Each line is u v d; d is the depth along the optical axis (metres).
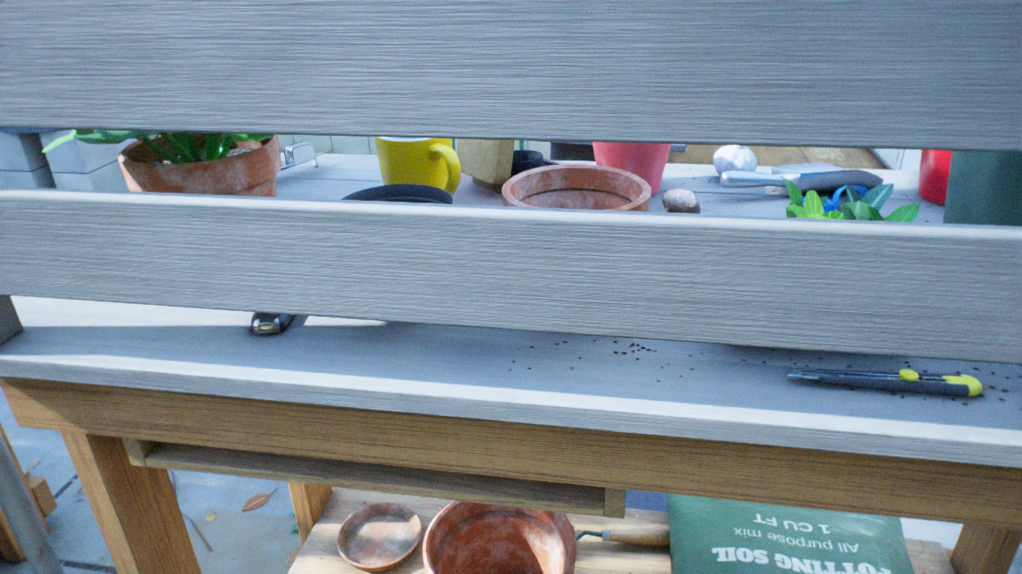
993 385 0.533
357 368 0.574
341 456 0.630
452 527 1.078
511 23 0.408
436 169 0.798
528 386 0.546
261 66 0.446
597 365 0.570
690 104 0.412
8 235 0.544
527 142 3.344
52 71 0.472
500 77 0.423
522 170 0.936
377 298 0.512
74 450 0.746
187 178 0.641
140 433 0.661
